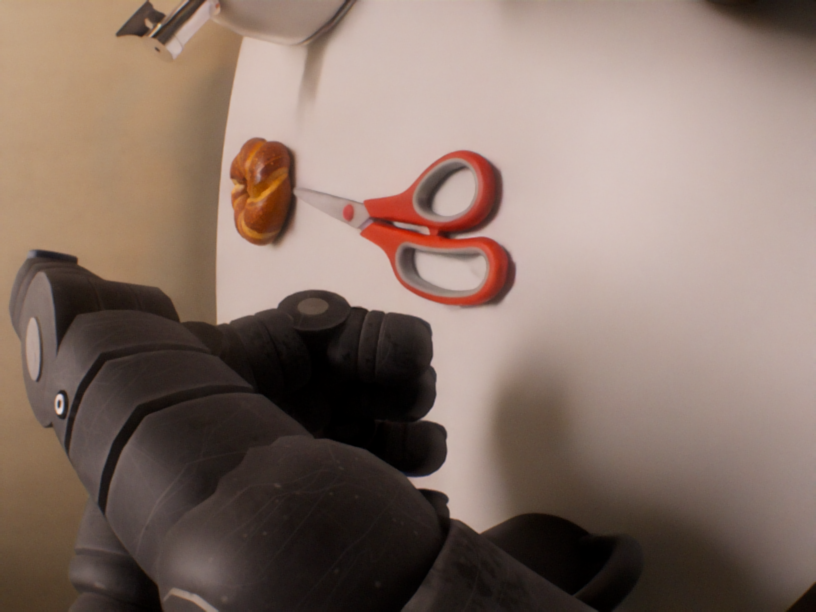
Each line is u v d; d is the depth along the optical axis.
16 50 0.222
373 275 0.236
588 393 0.143
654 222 0.117
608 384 0.136
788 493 0.076
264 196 0.286
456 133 0.177
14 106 0.259
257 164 0.280
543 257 0.153
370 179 0.228
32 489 0.392
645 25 0.100
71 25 0.272
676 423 0.115
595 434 0.141
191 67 0.445
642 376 0.126
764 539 0.080
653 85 0.106
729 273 0.098
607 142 0.125
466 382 0.191
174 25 0.175
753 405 0.092
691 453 0.110
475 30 0.158
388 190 0.218
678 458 0.114
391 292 0.225
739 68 0.079
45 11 0.227
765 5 0.060
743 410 0.095
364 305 0.246
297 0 0.202
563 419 0.152
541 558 0.118
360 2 0.219
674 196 0.110
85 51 0.310
